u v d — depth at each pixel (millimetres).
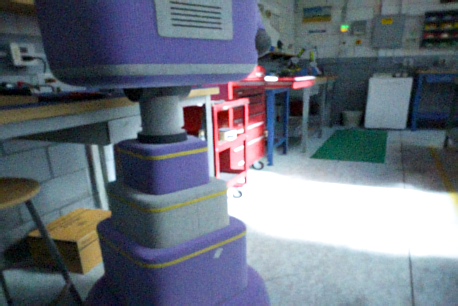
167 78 765
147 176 908
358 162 3182
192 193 935
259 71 2649
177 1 720
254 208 2161
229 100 2173
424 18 4475
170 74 760
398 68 4934
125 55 685
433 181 2613
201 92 1423
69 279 1151
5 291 1259
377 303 1266
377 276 1431
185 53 762
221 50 820
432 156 3347
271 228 1883
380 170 2920
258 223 1947
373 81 4633
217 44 808
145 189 932
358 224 1913
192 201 934
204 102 1525
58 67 830
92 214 1689
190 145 938
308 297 1307
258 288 1129
